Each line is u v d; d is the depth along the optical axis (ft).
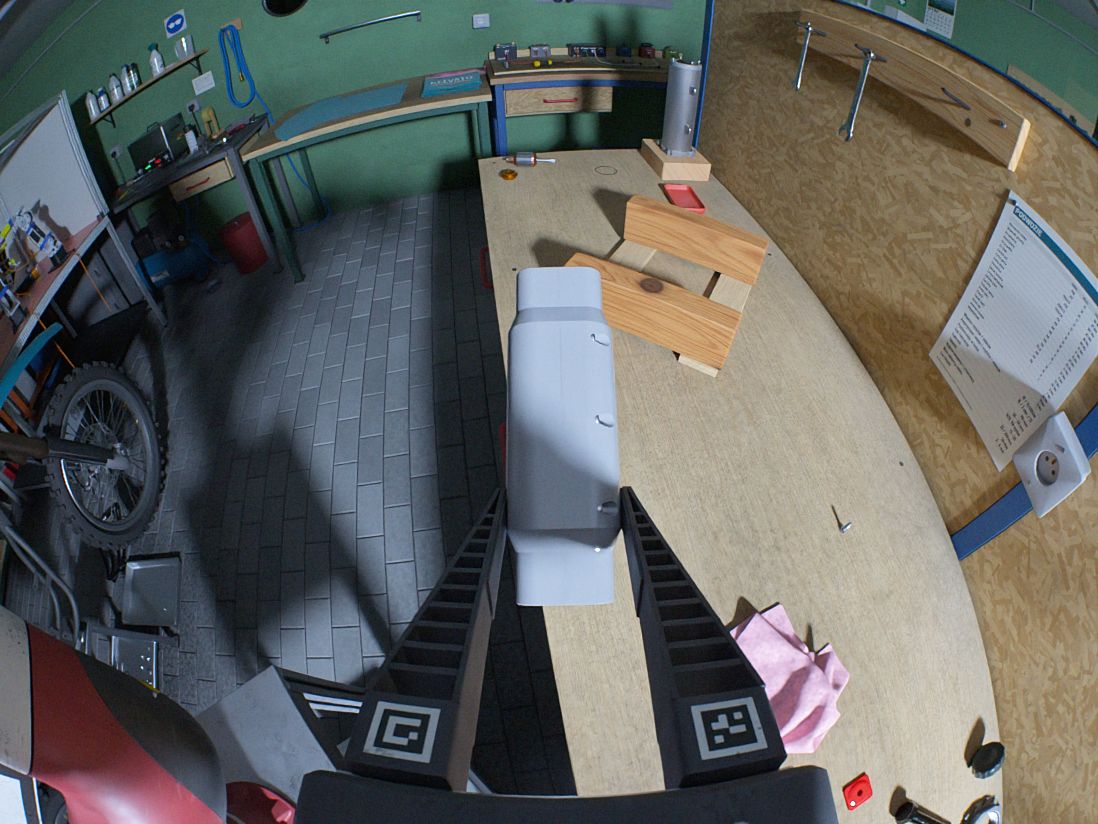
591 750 1.281
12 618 0.313
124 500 4.855
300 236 8.393
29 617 3.363
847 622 1.465
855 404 2.066
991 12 2.597
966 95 0.892
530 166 3.452
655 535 0.550
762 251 2.299
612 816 0.205
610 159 3.582
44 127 2.536
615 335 2.320
